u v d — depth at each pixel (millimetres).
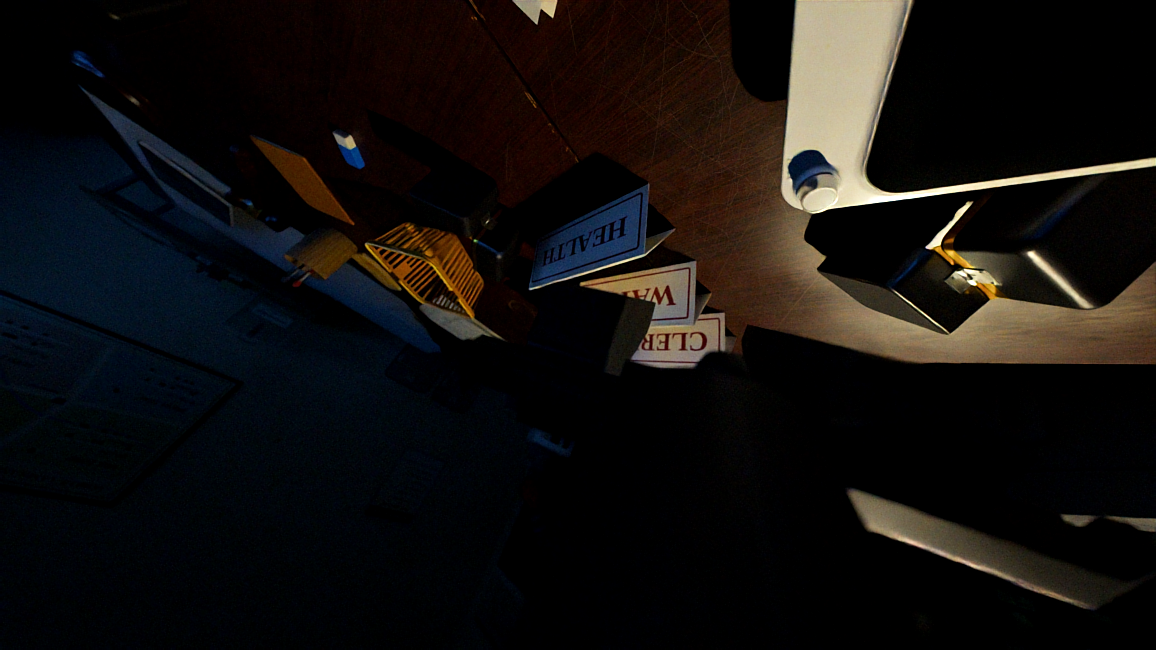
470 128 306
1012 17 107
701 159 247
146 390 1812
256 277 1835
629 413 61
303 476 2265
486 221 362
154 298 1873
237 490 2028
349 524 2426
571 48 217
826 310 327
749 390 60
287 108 386
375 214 529
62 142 1708
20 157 1615
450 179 338
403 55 269
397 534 2651
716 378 63
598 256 303
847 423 70
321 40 288
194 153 602
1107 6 99
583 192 319
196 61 378
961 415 68
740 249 304
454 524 3003
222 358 2044
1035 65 113
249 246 1059
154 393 1831
